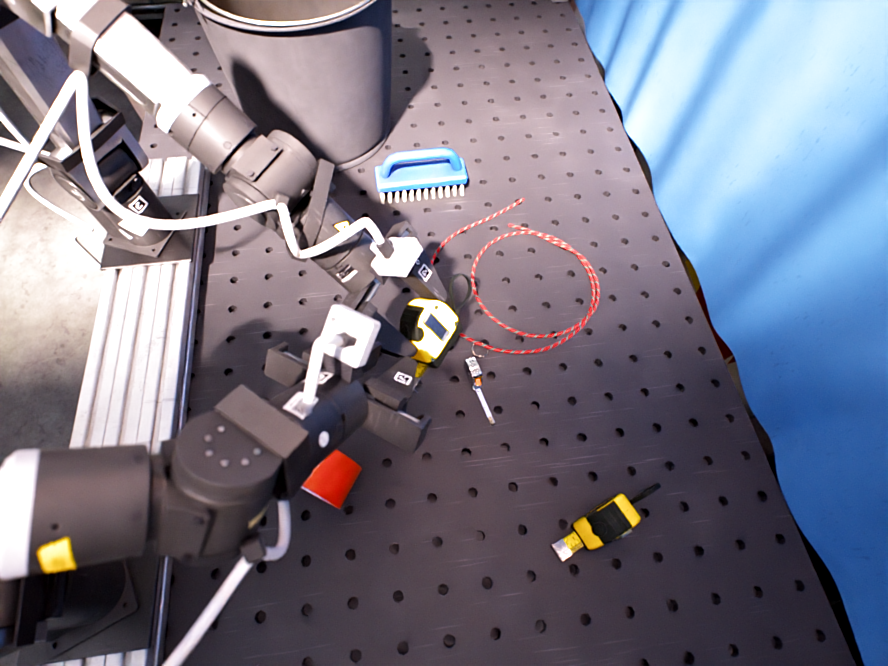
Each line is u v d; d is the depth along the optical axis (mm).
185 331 672
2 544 210
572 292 748
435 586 565
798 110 545
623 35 882
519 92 953
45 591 415
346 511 611
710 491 619
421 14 1061
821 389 554
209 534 266
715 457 638
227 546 277
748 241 649
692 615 556
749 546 590
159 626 529
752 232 640
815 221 536
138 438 595
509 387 677
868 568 528
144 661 494
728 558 584
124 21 378
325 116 736
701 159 708
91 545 230
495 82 965
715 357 703
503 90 954
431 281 555
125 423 610
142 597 514
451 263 768
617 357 700
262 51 635
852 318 510
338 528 591
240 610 550
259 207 415
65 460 235
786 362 601
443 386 676
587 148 887
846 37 480
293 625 545
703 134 697
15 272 1664
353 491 611
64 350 1537
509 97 946
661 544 590
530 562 578
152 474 254
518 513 602
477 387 670
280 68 655
